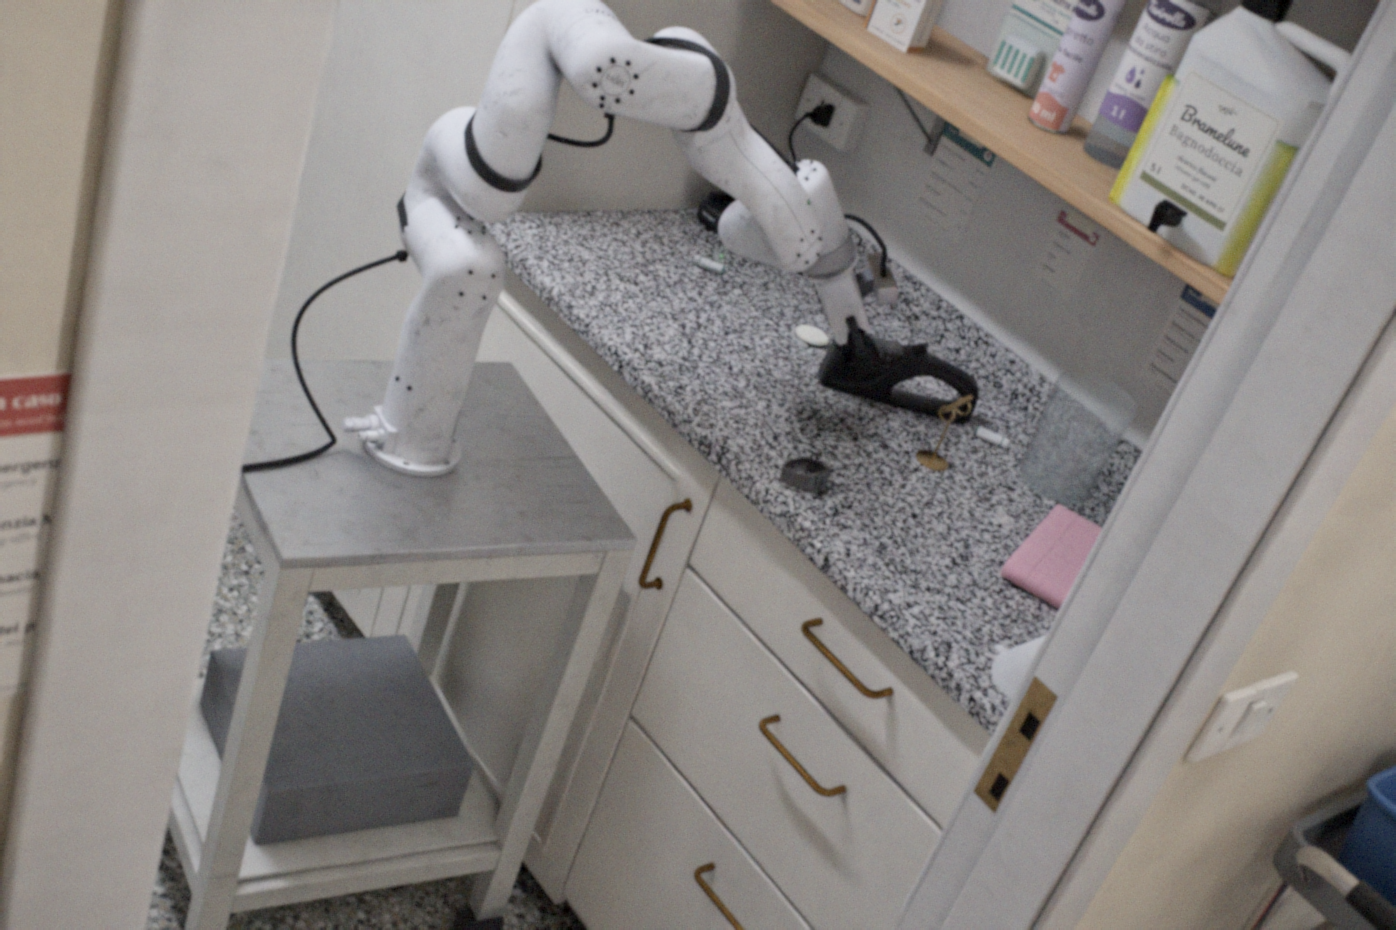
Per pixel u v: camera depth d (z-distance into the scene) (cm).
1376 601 161.0
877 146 262.7
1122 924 173.3
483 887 243.6
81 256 56.7
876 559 198.4
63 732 67.5
